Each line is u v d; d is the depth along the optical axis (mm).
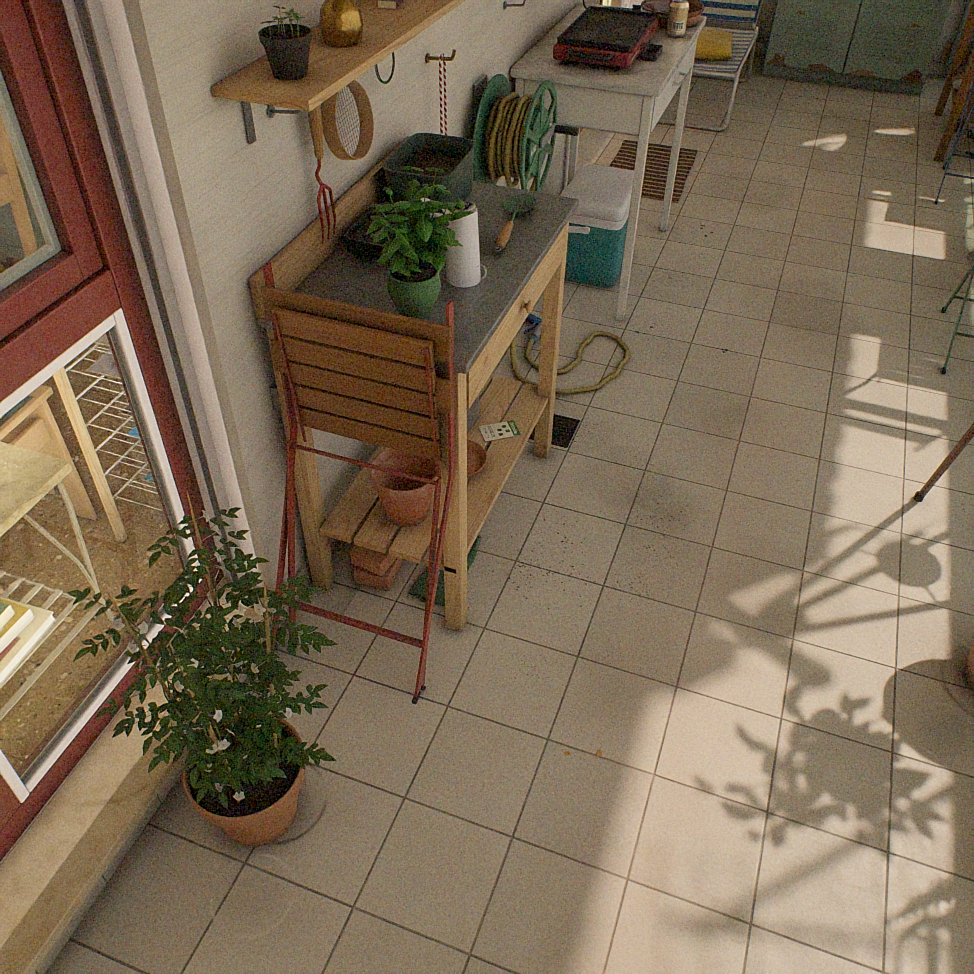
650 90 2802
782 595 2396
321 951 1728
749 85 5276
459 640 2278
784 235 3900
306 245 1922
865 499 2674
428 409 1777
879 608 2366
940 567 2475
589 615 2341
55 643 2261
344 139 2010
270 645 1549
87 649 1454
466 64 2571
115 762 1886
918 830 1917
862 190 4239
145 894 1805
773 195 4191
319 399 1877
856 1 4934
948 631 2312
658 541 2539
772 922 1775
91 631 2290
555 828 1914
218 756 1684
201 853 1868
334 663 2223
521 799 1962
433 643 2270
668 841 1895
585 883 1828
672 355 3220
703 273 3653
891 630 2313
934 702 2153
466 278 1917
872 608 2366
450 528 2049
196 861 1855
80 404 2982
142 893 1806
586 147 4576
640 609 2357
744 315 3421
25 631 1946
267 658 1576
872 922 1776
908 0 4847
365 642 2271
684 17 3111
